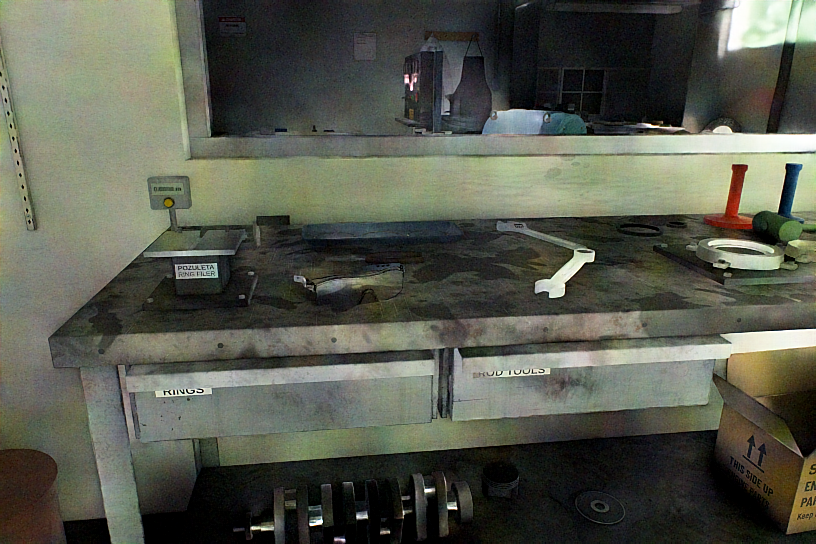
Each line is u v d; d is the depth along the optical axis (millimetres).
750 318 880
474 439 1647
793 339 1685
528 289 939
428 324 813
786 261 1057
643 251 1162
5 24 1191
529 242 1226
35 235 1324
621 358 846
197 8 1293
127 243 1357
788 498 1276
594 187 1464
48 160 1280
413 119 3502
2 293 1354
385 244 1200
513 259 1103
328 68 5699
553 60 5940
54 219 1319
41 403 1448
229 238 883
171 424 822
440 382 894
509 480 1375
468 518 1234
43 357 1413
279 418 841
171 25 1239
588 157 1438
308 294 911
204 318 815
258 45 5555
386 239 1188
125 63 1242
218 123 5721
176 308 841
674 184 1490
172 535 1609
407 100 3720
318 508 1212
